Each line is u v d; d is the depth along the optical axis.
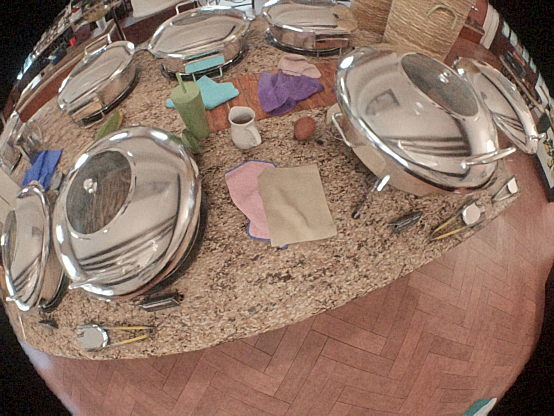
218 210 0.571
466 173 0.309
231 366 1.181
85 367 1.043
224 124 0.671
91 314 0.452
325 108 0.708
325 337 1.260
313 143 0.652
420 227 0.562
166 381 1.108
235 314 0.480
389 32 0.766
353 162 0.631
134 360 1.141
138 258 0.356
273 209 0.555
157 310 0.474
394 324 1.279
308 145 0.649
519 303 1.234
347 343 1.243
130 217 0.362
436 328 1.250
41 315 0.415
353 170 0.622
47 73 1.614
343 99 0.382
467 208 0.584
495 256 1.430
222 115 0.685
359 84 0.362
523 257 1.408
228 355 1.207
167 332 0.456
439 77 0.338
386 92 0.337
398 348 1.216
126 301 0.476
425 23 0.582
